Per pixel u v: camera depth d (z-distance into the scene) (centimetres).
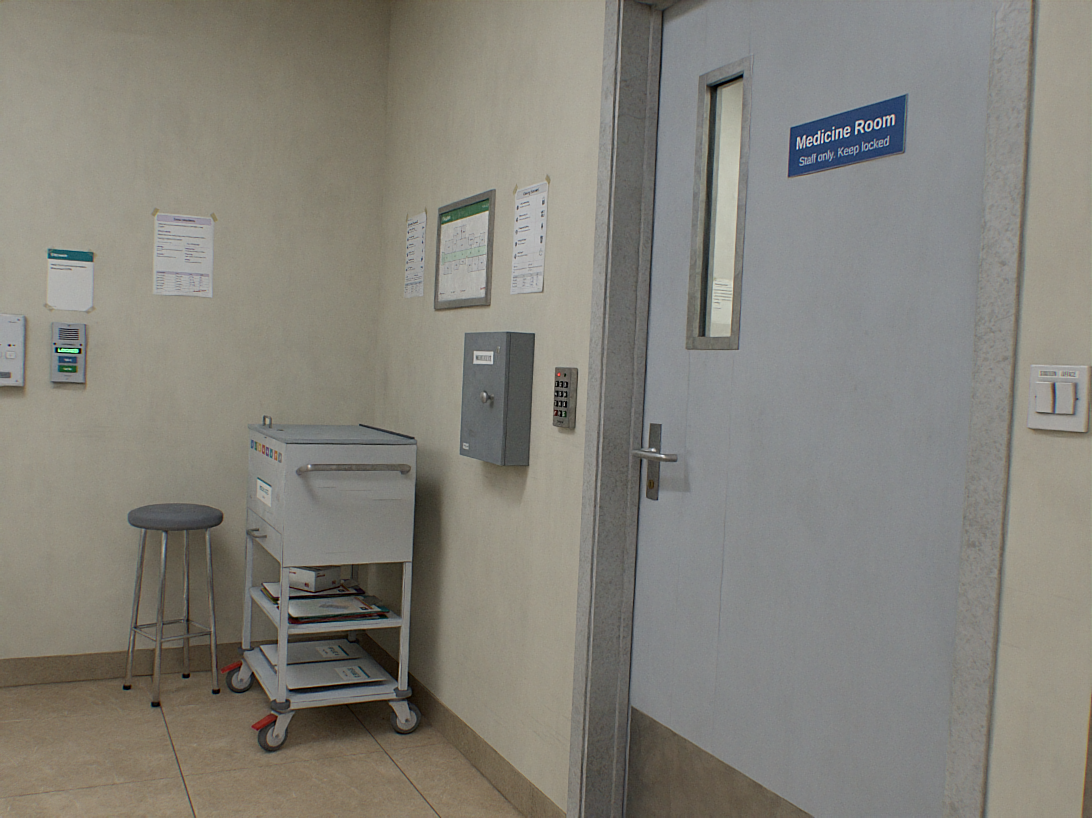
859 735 174.9
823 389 185.4
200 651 377.4
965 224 157.2
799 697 189.1
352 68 391.2
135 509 347.8
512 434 270.3
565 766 250.0
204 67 367.1
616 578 241.5
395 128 387.3
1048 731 130.1
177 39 362.4
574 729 244.6
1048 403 129.9
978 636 139.5
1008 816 135.1
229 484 379.5
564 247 257.4
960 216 158.1
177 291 367.3
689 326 224.3
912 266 166.8
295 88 382.0
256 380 381.8
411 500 318.8
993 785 137.4
